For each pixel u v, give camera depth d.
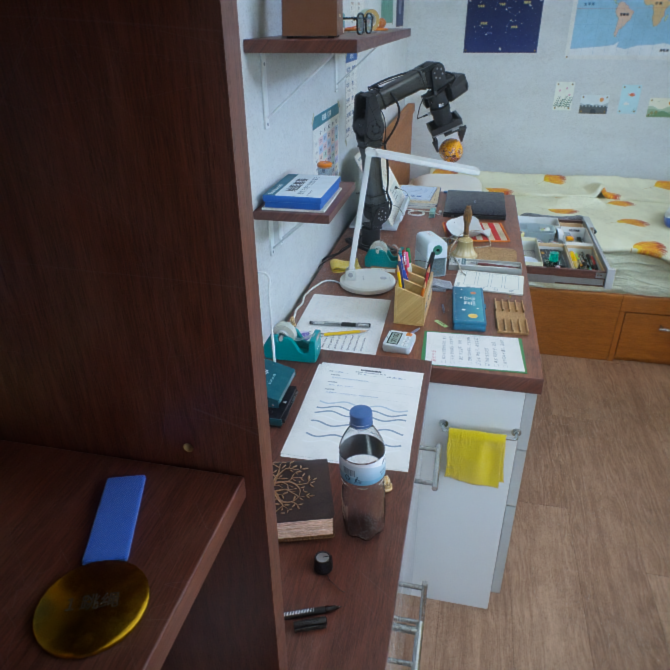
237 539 0.378
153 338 0.316
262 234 1.266
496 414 1.298
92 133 0.268
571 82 3.296
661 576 1.685
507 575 1.692
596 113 3.342
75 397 0.349
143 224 0.284
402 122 2.986
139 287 0.302
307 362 1.231
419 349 1.335
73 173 0.279
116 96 0.257
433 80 1.722
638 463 2.107
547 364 2.704
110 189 0.279
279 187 1.234
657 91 3.229
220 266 0.286
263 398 0.334
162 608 0.270
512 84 3.366
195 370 0.320
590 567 1.714
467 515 1.455
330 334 1.388
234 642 0.433
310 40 1.031
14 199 0.293
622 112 3.311
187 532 0.309
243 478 0.346
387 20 2.607
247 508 0.362
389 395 1.121
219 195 0.268
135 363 0.327
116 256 0.296
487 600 1.581
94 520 0.312
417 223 2.135
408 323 1.439
